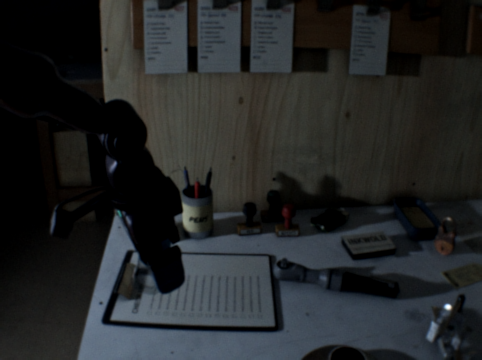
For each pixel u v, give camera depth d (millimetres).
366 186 1124
